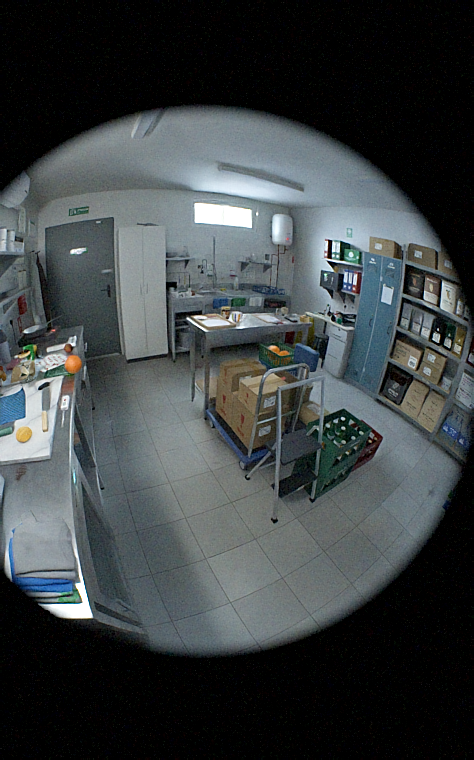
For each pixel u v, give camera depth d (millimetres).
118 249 2798
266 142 1241
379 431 2156
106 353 3779
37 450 697
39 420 841
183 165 1926
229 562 1169
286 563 1127
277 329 2271
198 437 2185
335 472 1455
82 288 3179
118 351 3827
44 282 2673
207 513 1496
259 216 3597
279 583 1010
